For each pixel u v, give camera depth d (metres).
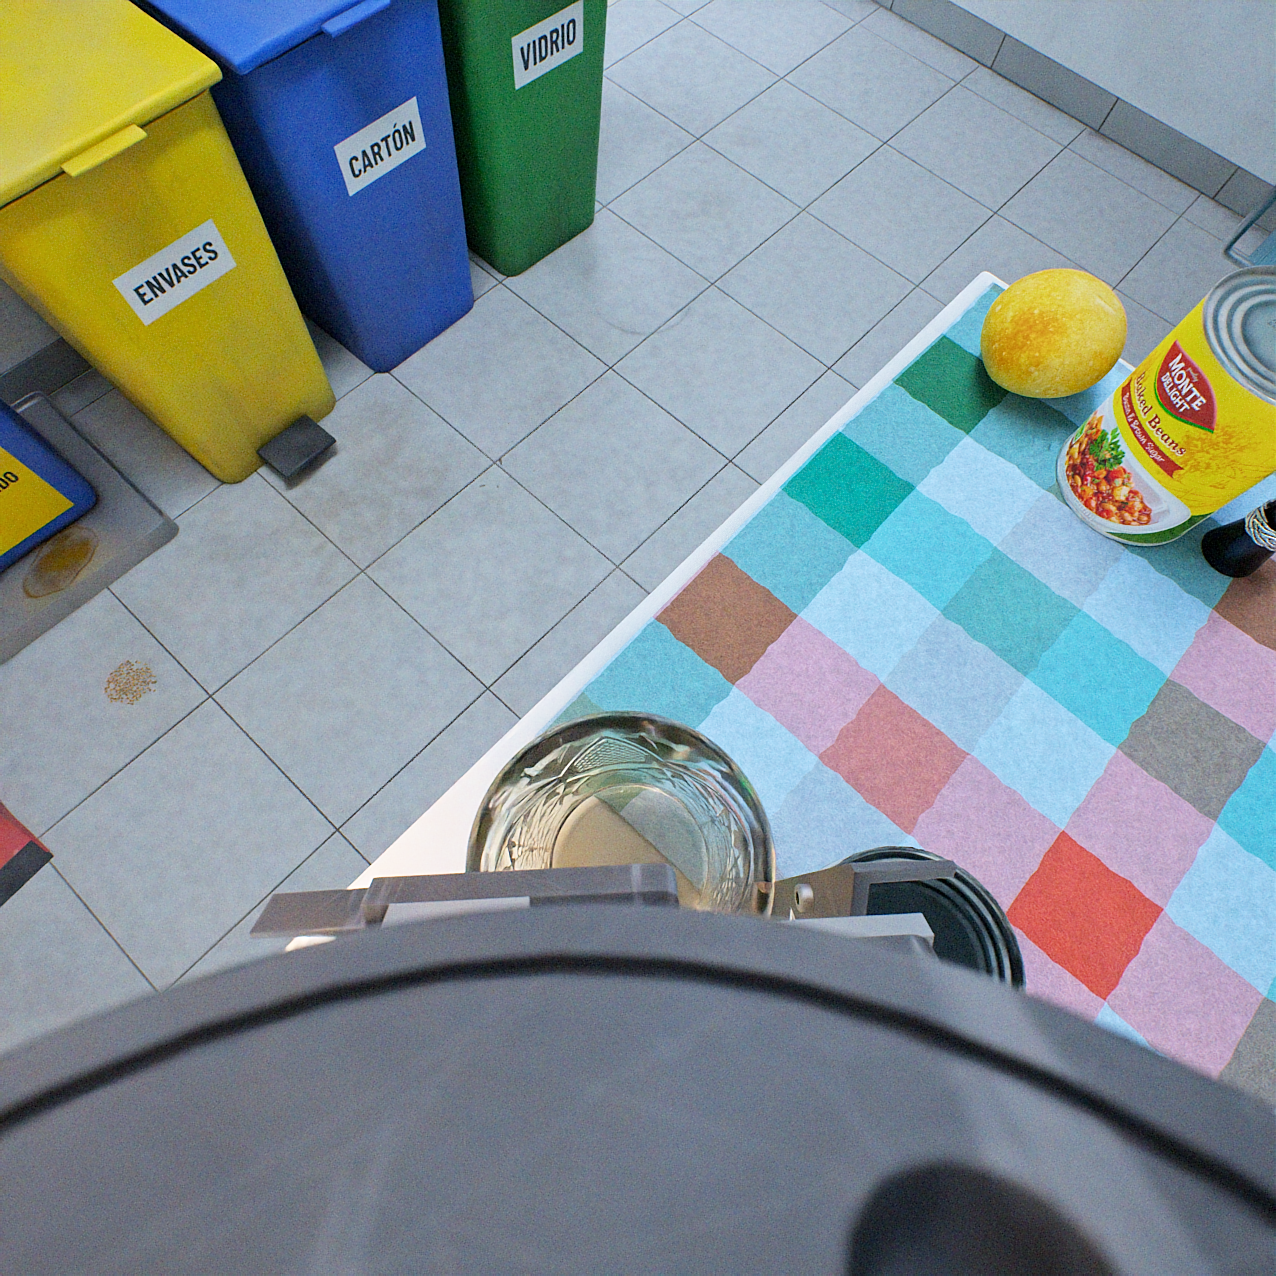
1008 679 0.338
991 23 1.855
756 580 0.351
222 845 1.162
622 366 1.528
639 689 0.329
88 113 0.839
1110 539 0.369
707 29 1.924
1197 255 1.729
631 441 1.465
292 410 1.364
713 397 1.513
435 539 1.367
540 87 1.280
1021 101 1.889
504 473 1.424
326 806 1.191
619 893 0.119
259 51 0.897
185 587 1.309
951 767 0.324
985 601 0.352
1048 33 1.790
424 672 1.277
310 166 1.059
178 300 1.049
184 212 0.975
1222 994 0.297
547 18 1.191
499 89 1.222
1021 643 0.346
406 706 1.255
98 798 1.177
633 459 1.450
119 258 0.950
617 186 1.708
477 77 1.187
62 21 0.891
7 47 0.870
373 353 1.430
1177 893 0.309
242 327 1.162
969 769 0.323
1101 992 0.293
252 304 1.148
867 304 1.622
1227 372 0.280
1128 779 0.325
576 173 1.499
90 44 0.879
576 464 1.440
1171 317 1.656
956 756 0.326
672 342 1.557
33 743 1.201
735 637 0.340
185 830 1.167
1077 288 0.351
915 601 0.349
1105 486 0.350
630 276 1.615
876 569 0.354
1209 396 0.290
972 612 0.351
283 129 0.996
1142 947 0.301
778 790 0.316
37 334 1.345
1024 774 0.324
